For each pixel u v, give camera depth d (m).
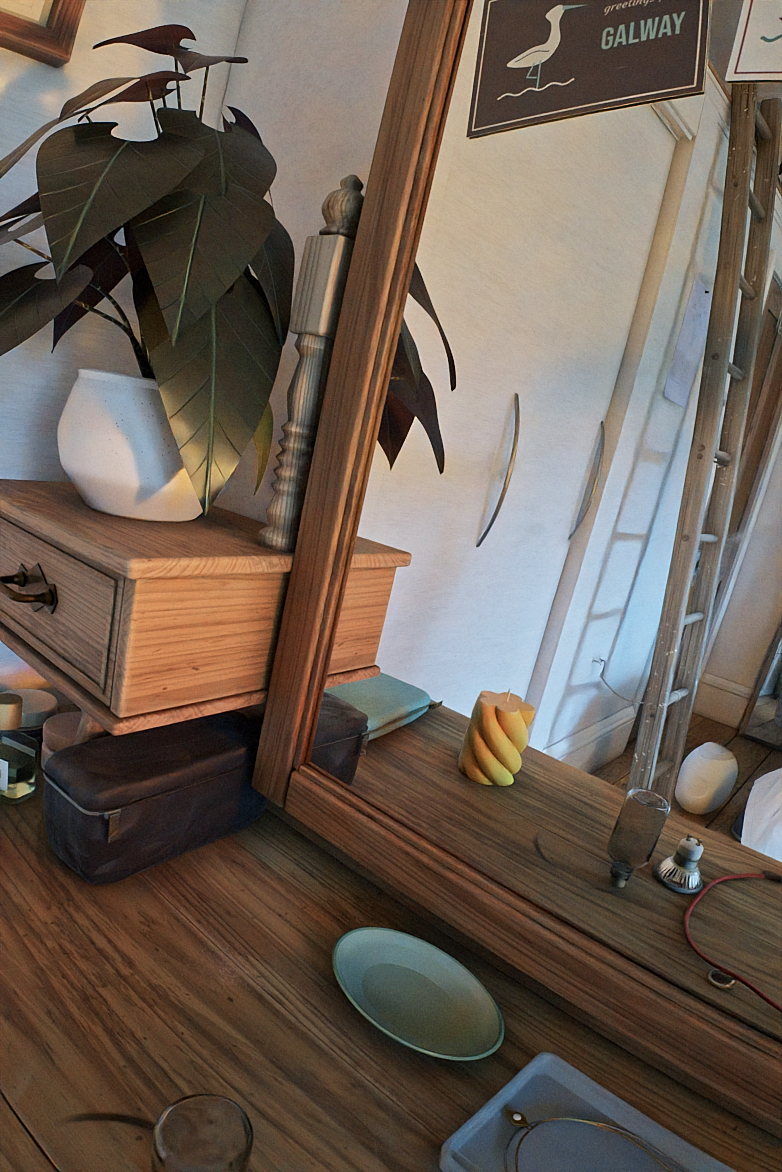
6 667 0.762
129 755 0.530
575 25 0.363
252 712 0.656
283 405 0.680
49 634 0.528
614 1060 0.426
